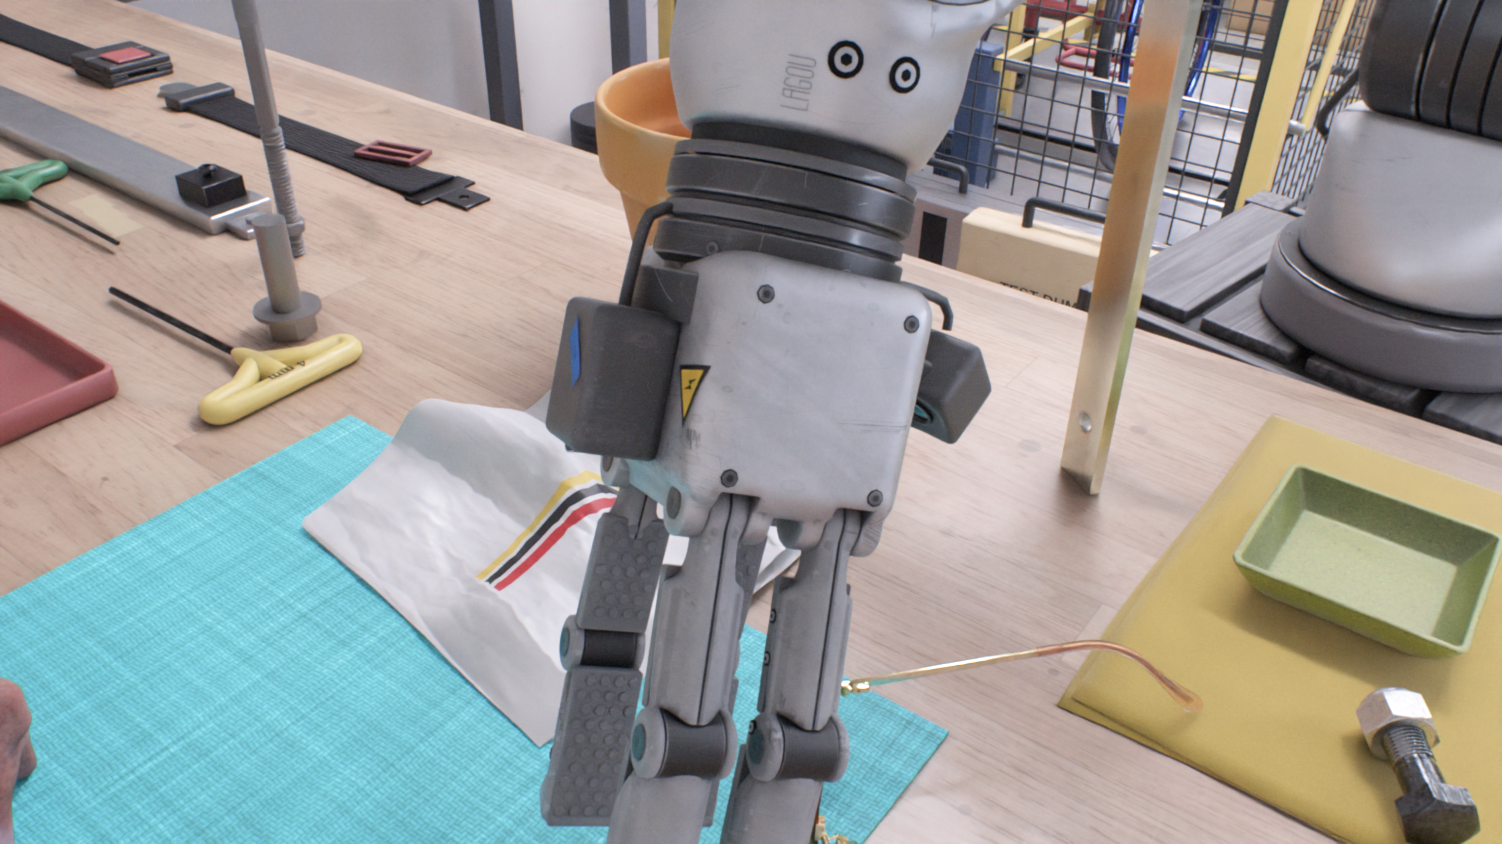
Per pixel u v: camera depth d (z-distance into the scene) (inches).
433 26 95.31
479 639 17.66
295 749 16.18
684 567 11.06
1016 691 17.50
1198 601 19.09
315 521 19.93
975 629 18.57
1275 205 36.67
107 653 17.58
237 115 36.49
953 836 15.37
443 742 16.34
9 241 29.05
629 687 13.33
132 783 15.64
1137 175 18.64
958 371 13.50
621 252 29.37
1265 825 15.63
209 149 34.32
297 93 38.51
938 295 13.73
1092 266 74.46
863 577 19.52
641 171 22.34
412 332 25.84
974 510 21.09
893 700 17.30
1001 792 15.97
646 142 21.94
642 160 22.20
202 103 37.03
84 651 17.60
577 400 11.08
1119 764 16.42
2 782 14.14
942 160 86.17
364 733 16.44
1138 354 25.82
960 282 28.47
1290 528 20.32
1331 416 23.94
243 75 39.87
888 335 11.00
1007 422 23.47
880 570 19.68
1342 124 28.48
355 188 32.25
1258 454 22.59
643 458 11.32
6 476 21.22
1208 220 93.84
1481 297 26.86
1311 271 29.13
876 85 10.74
